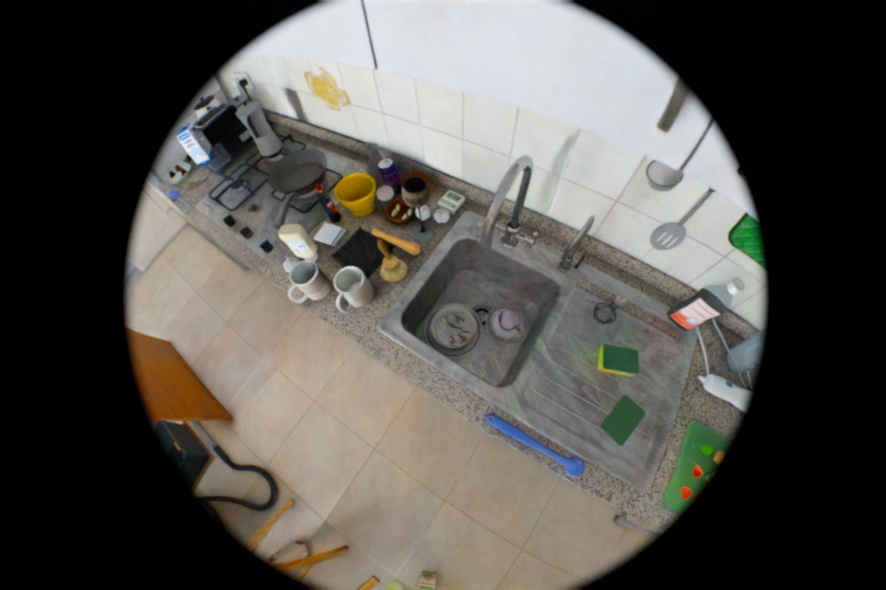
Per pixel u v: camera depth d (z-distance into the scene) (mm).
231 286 1914
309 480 1379
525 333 896
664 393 662
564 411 661
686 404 642
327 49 362
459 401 679
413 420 1499
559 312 764
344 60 367
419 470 1391
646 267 751
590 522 1239
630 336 731
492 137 717
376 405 1539
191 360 1683
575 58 227
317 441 1465
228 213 983
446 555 1214
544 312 875
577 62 229
